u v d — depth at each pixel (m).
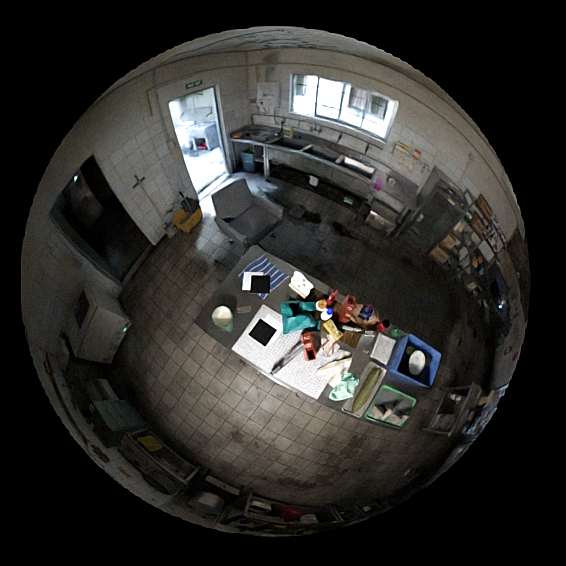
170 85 0.837
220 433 1.553
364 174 2.325
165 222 2.377
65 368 0.817
